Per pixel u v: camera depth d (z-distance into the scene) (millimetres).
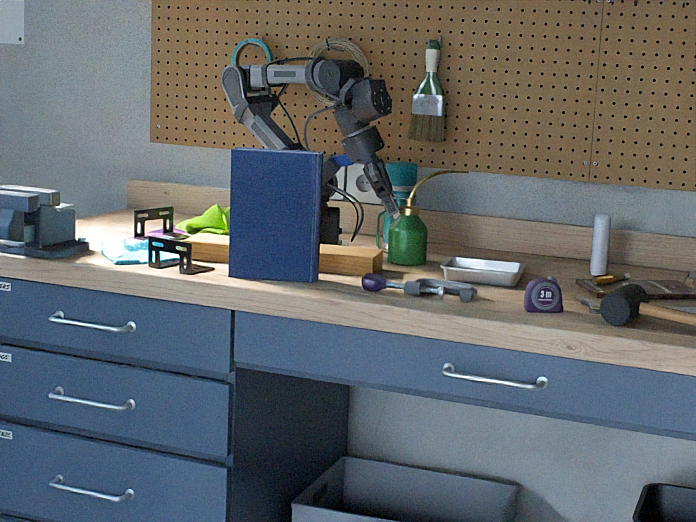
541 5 2538
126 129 2989
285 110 2571
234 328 2243
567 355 1981
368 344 2129
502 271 2267
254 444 2371
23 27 3052
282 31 2766
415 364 2102
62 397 2348
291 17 2752
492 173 2661
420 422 2823
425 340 2087
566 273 2425
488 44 2594
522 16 2557
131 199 2963
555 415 2042
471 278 2286
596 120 2535
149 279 2256
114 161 3017
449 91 2643
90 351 2375
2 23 3073
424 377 2099
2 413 2458
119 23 2948
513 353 2032
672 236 2494
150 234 2638
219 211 2679
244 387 2301
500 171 2629
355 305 2108
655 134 2494
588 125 2542
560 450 2706
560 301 2087
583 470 2694
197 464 2302
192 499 2319
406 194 2568
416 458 2841
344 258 2315
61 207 2417
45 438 2427
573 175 2571
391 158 2718
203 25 2838
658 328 2016
